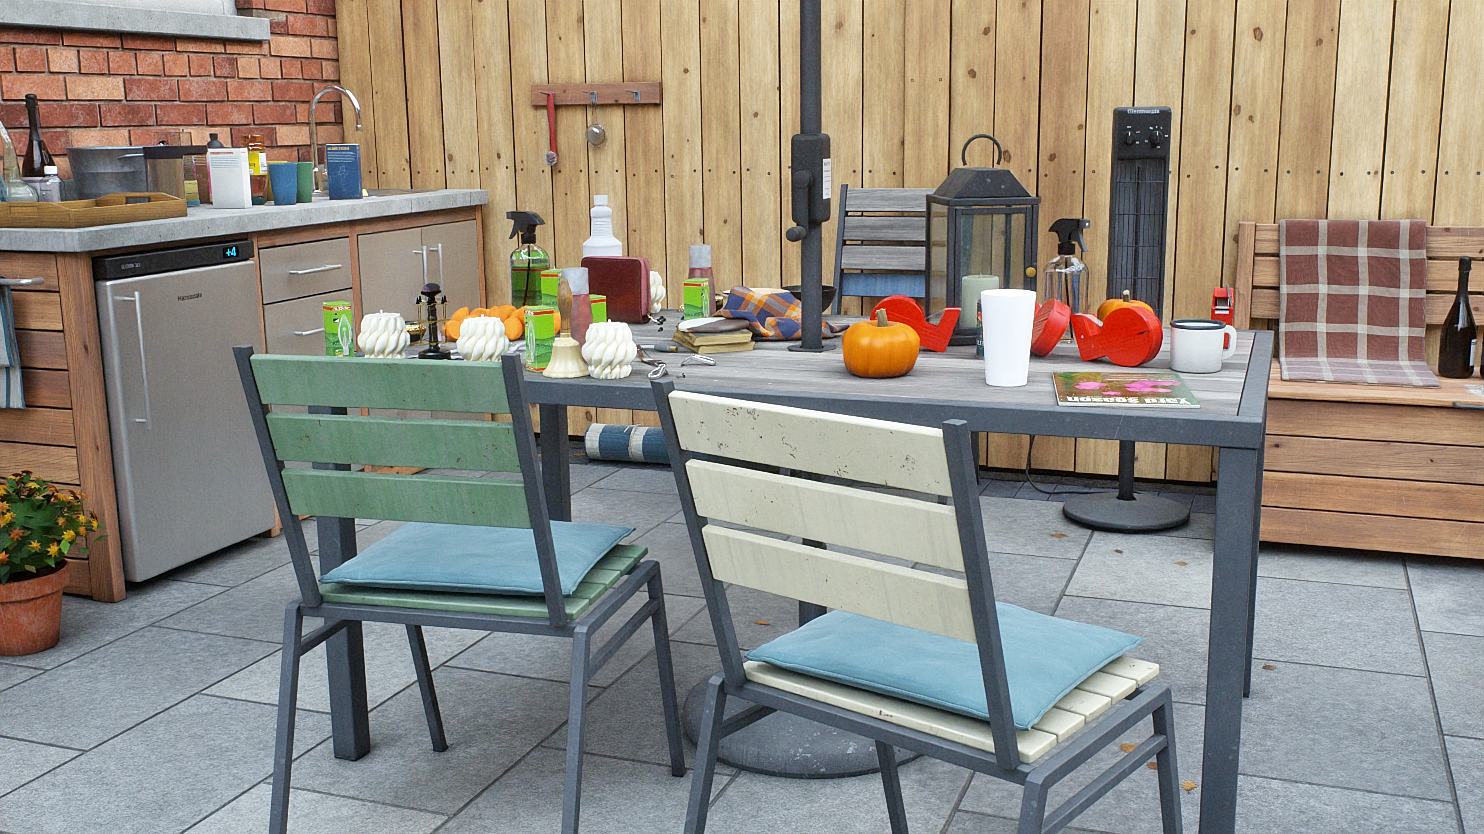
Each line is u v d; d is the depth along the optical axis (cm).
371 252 453.6
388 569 222.3
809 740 264.4
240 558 398.2
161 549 370.9
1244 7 419.7
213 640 335.4
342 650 267.0
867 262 457.3
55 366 353.9
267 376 203.3
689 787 259.1
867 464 156.5
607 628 339.9
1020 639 184.9
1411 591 358.8
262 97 491.3
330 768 268.5
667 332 292.9
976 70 449.6
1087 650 185.1
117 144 432.5
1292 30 416.5
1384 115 412.4
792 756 261.2
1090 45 436.4
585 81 496.3
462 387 196.3
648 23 484.0
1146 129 397.6
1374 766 263.6
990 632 156.4
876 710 178.5
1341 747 271.6
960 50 450.1
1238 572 207.8
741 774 263.8
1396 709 288.4
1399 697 294.2
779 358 260.0
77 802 256.4
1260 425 202.4
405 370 197.2
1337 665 311.5
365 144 531.1
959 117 454.2
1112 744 274.2
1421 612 343.5
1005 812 248.2
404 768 268.1
